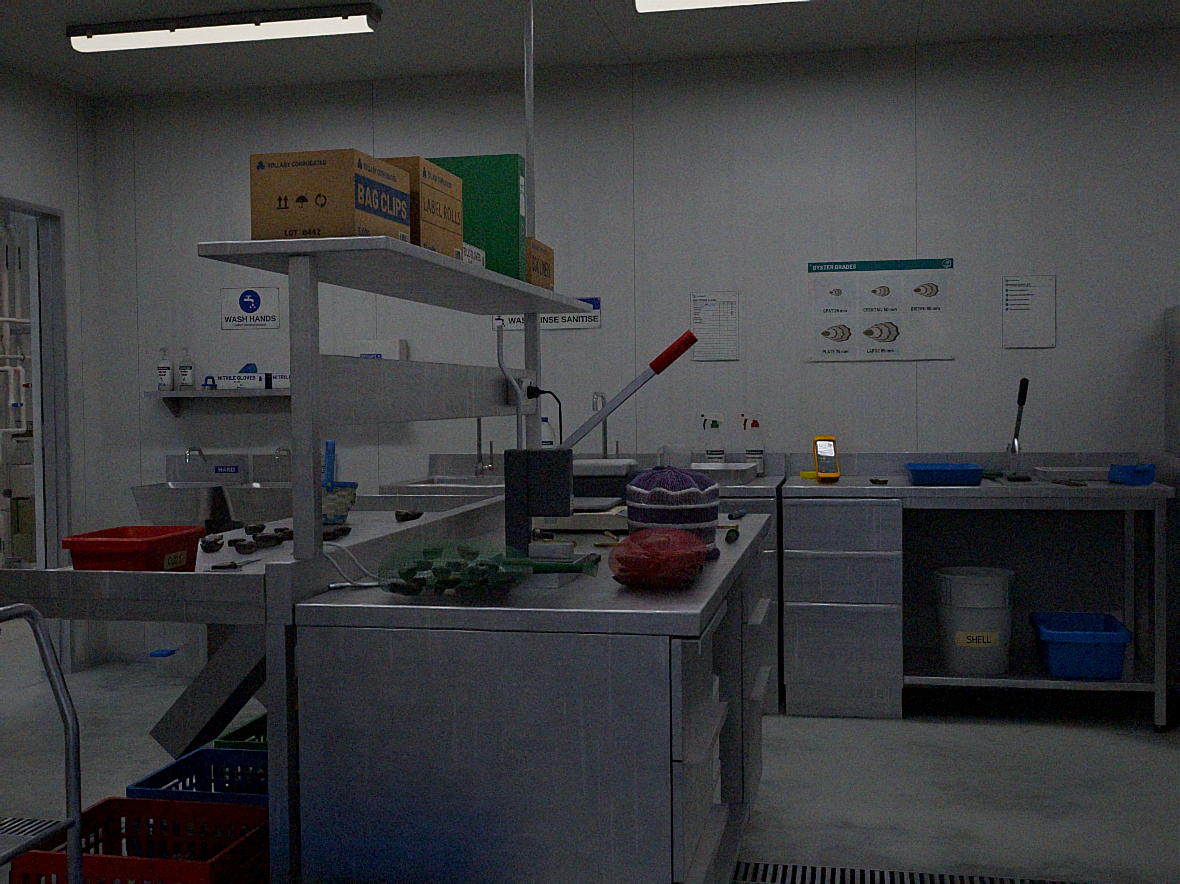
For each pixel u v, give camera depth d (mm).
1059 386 5337
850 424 5511
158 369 6017
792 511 4954
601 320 5712
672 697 2100
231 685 2463
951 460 5413
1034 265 5341
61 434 5924
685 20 5006
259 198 2292
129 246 6157
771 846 3580
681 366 5647
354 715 2209
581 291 5725
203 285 6087
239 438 6075
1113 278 5281
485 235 3175
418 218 2545
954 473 4841
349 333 5949
